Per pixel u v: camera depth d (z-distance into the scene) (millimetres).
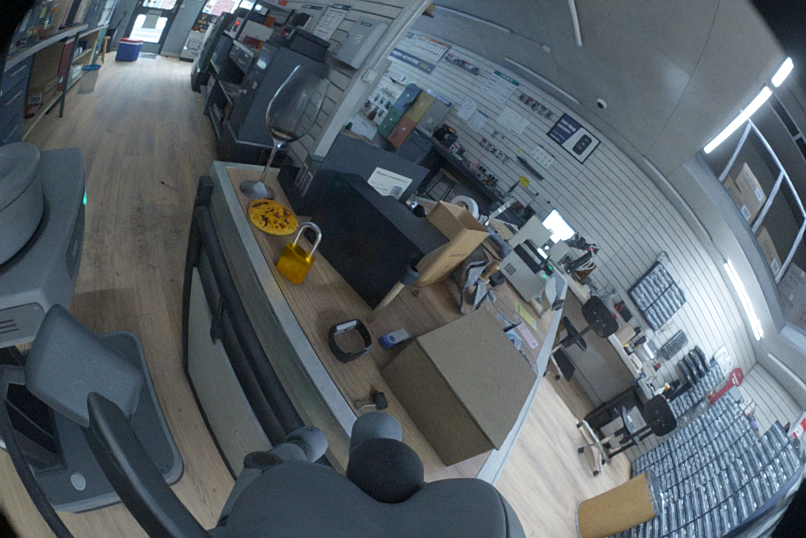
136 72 1935
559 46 1544
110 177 1019
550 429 1927
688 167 1309
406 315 453
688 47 423
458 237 464
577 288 2401
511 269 923
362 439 112
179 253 1117
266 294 315
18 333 83
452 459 278
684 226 1981
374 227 373
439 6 2214
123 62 1896
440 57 3550
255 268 330
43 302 109
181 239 1173
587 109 2259
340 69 1528
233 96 1772
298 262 336
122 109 1395
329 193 392
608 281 2712
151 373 717
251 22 1687
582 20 990
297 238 329
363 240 387
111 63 1683
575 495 1473
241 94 1563
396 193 572
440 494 53
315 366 290
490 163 3442
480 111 3383
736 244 1093
